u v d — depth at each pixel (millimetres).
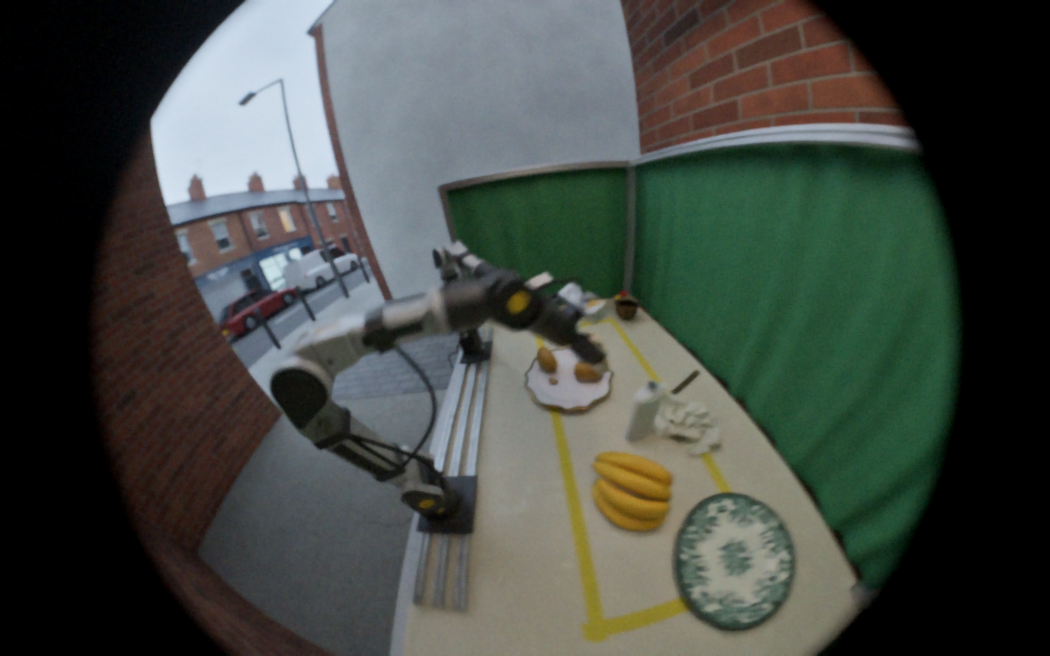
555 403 626
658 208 763
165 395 570
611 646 177
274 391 147
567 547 338
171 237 606
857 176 118
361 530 885
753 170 335
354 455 235
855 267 174
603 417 581
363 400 1821
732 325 527
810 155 190
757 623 112
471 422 633
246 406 1329
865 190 114
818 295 260
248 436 1272
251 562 533
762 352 431
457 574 297
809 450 273
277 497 969
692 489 372
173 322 698
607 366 439
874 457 124
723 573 215
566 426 577
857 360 184
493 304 252
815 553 151
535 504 419
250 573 474
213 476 804
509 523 391
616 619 214
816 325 274
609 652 170
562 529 368
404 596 266
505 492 449
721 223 496
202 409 881
